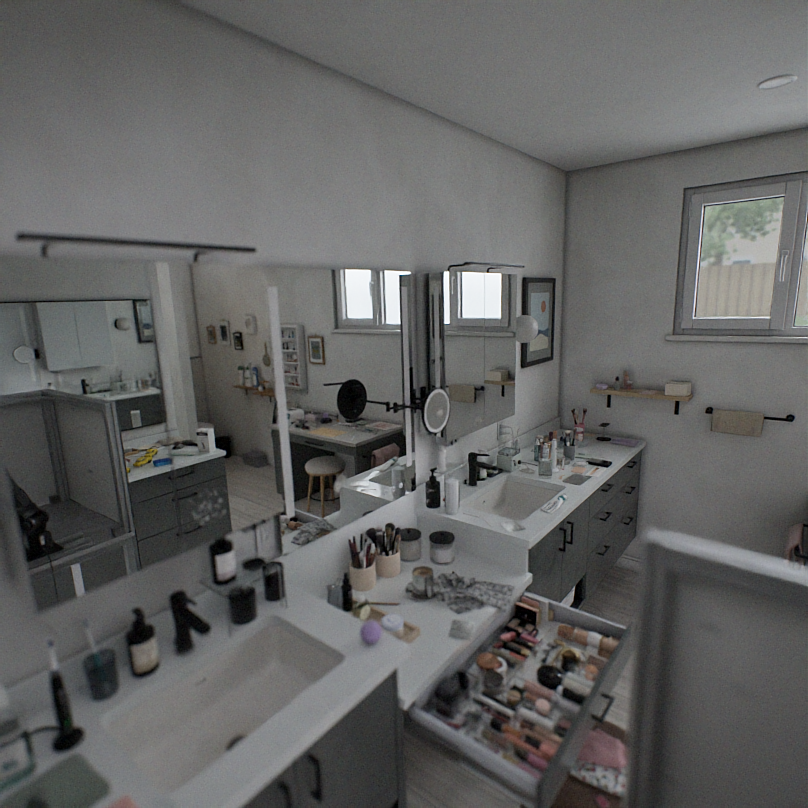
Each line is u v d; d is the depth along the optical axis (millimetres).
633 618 2929
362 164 1847
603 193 3117
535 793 1218
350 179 1810
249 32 1450
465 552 2191
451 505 2207
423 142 2100
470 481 2535
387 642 1407
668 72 1811
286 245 1628
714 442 2984
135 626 1289
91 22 1150
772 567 710
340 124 1747
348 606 1784
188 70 1329
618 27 1491
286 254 1631
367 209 1891
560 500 2271
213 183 1415
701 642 811
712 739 826
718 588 779
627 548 3427
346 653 1369
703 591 795
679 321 3000
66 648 1251
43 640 1210
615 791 1436
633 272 3092
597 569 2773
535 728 1428
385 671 1320
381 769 1388
